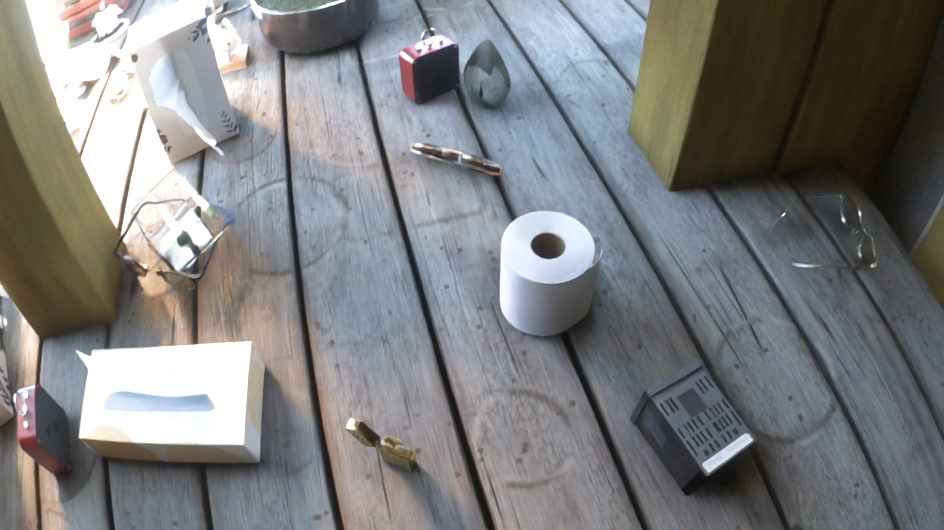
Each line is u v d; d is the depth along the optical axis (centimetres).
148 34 74.0
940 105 76.7
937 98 77.0
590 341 68.7
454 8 118.4
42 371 63.3
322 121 94.5
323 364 66.7
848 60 71.7
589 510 56.1
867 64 73.3
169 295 72.4
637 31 113.2
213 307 71.4
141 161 90.0
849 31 67.3
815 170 88.0
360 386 65.0
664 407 55.8
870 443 58.3
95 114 102.2
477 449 60.5
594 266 63.4
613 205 82.4
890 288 72.8
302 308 74.2
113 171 88.8
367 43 109.9
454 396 65.2
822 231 79.6
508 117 94.6
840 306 71.1
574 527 55.0
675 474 57.0
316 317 70.7
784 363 66.1
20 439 47.4
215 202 83.2
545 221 66.9
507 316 70.2
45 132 53.0
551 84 100.5
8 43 40.9
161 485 55.7
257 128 94.0
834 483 55.7
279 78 103.3
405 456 56.3
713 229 79.7
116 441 53.4
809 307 71.2
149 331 68.7
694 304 71.9
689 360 66.9
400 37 111.0
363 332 69.5
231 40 103.2
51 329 66.2
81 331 68.1
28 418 49.4
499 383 65.4
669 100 77.5
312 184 85.2
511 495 57.3
